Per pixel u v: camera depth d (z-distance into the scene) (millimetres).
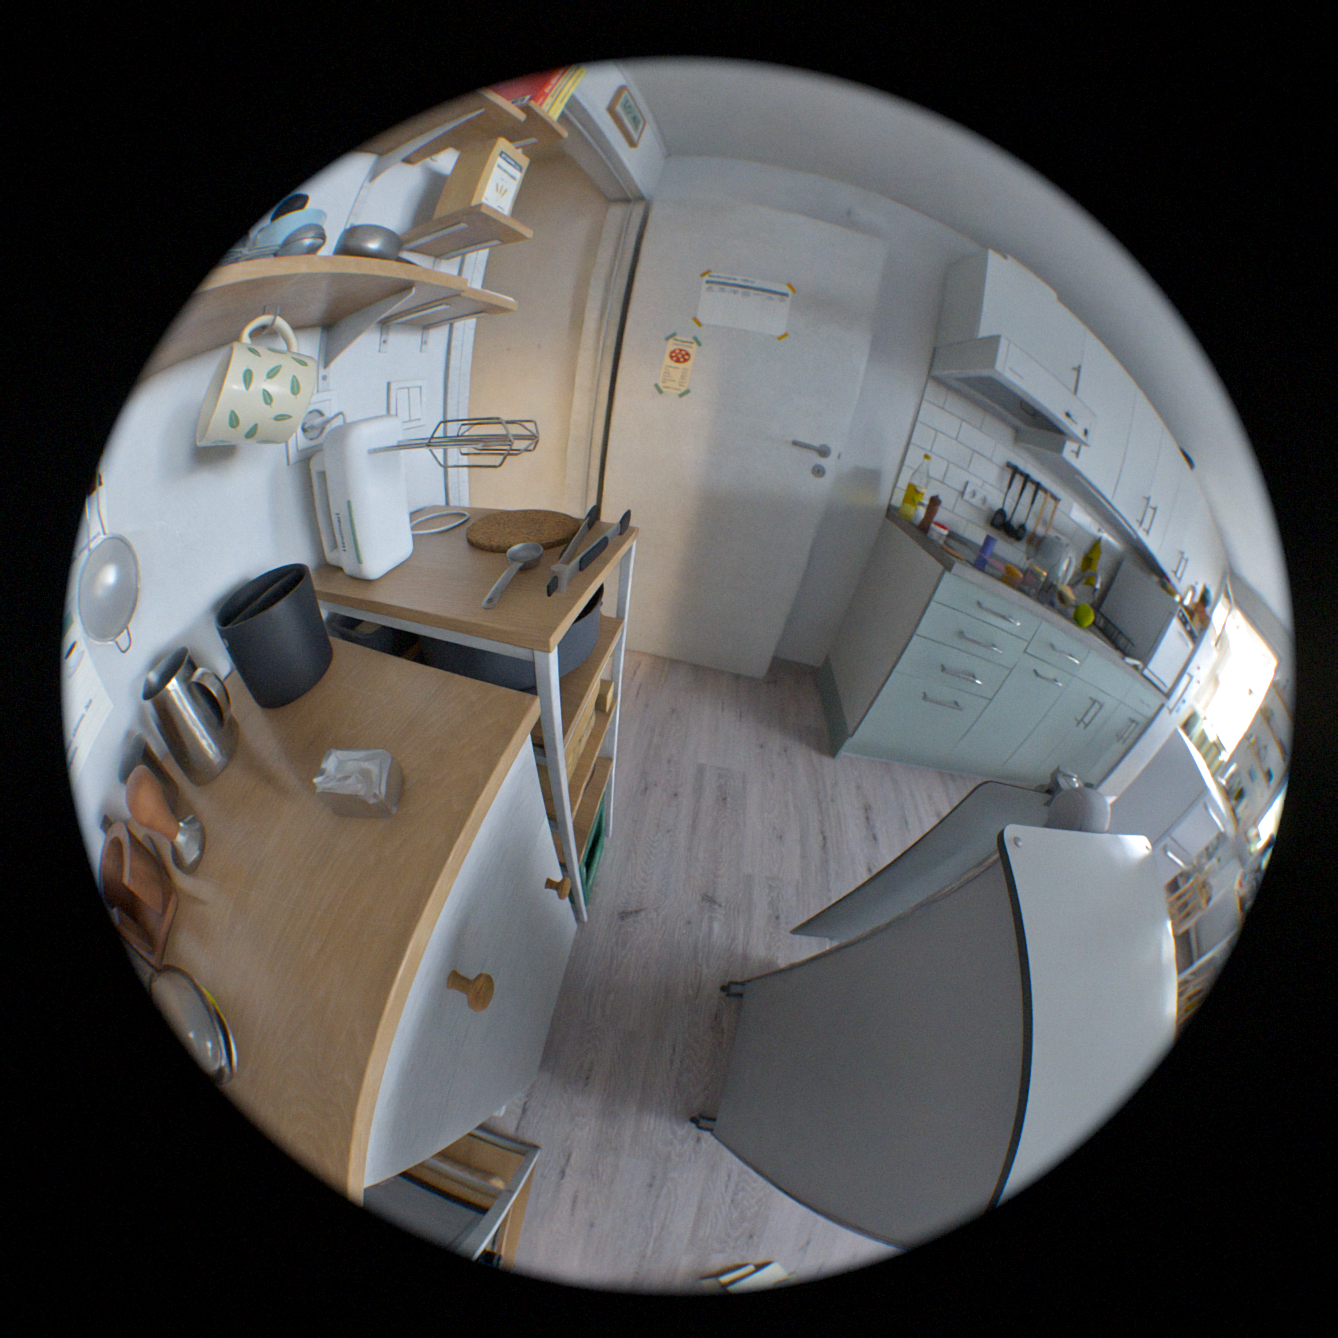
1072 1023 72
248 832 123
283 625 185
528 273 799
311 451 244
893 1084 174
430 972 156
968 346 640
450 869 173
